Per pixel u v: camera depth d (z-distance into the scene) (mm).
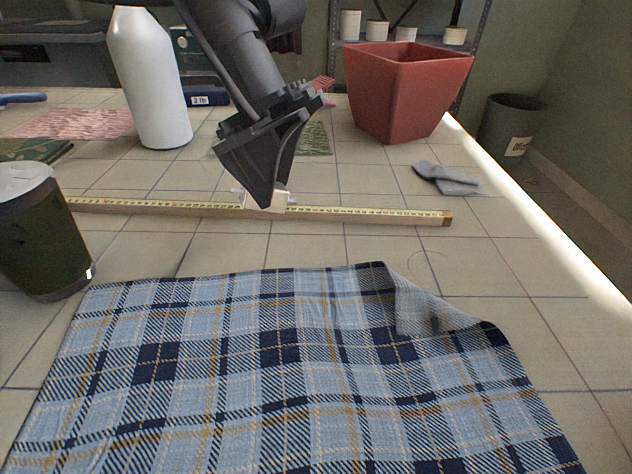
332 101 860
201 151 598
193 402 248
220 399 250
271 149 305
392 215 426
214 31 270
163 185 500
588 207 1998
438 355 285
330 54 1859
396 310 315
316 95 322
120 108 775
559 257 393
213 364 273
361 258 383
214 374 266
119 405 244
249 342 290
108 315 308
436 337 299
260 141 303
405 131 624
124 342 285
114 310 313
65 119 699
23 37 1731
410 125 617
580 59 2084
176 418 239
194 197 476
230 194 485
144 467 214
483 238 419
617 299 342
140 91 520
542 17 2133
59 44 1840
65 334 290
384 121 595
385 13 2120
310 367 273
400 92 539
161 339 290
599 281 363
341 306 324
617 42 1815
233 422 238
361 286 347
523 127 2135
